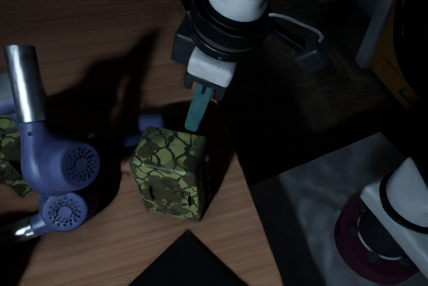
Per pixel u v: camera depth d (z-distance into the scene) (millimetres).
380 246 599
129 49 847
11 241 497
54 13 951
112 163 624
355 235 644
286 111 1786
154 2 995
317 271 646
